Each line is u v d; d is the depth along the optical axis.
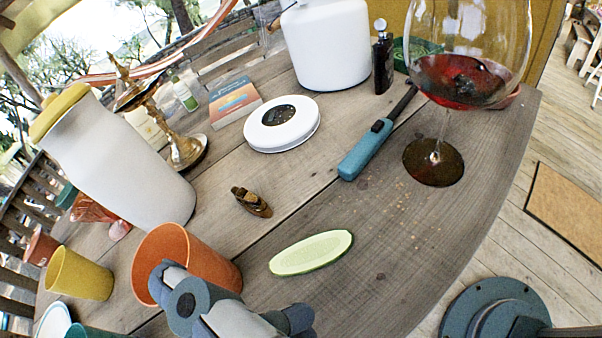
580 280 0.445
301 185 0.277
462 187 0.217
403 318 0.152
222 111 0.427
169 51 4.202
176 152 0.338
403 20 1.271
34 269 1.283
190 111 0.528
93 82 1.185
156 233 0.160
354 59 0.350
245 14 4.817
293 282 0.198
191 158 0.350
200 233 0.263
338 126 0.335
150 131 0.404
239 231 0.252
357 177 0.264
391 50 0.325
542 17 0.538
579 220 0.587
